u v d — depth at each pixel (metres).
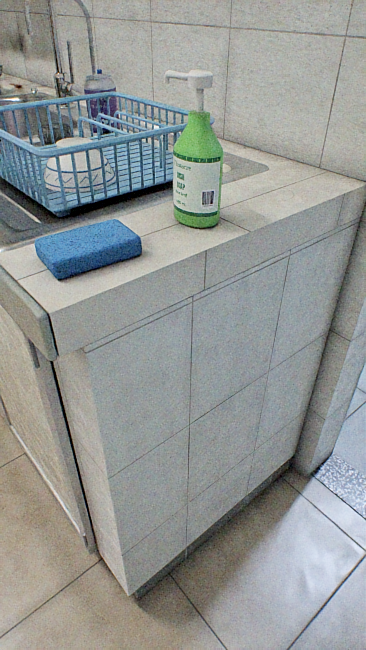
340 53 0.672
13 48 1.525
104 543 0.874
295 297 0.743
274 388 0.874
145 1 0.947
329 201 0.664
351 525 1.090
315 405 1.049
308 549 1.043
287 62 0.746
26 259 0.508
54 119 1.139
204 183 0.536
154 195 0.664
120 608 0.941
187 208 0.562
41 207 0.641
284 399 0.939
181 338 0.585
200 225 0.571
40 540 1.057
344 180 0.728
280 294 0.704
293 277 0.705
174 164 0.550
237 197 0.666
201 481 0.861
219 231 0.570
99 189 0.649
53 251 0.470
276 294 0.696
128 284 0.473
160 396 0.620
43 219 0.607
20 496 1.149
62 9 1.201
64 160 0.629
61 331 0.444
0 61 1.652
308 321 0.826
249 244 0.583
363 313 0.857
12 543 1.051
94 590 0.969
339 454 1.258
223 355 0.679
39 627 0.912
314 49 0.701
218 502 0.980
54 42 1.068
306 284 0.747
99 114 0.807
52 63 1.358
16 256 0.514
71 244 0.483
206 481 0.877
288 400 0.958
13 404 1.016
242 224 0.588
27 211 0.622
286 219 0.611
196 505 0.904
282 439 1.059
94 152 0.646
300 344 0.853
